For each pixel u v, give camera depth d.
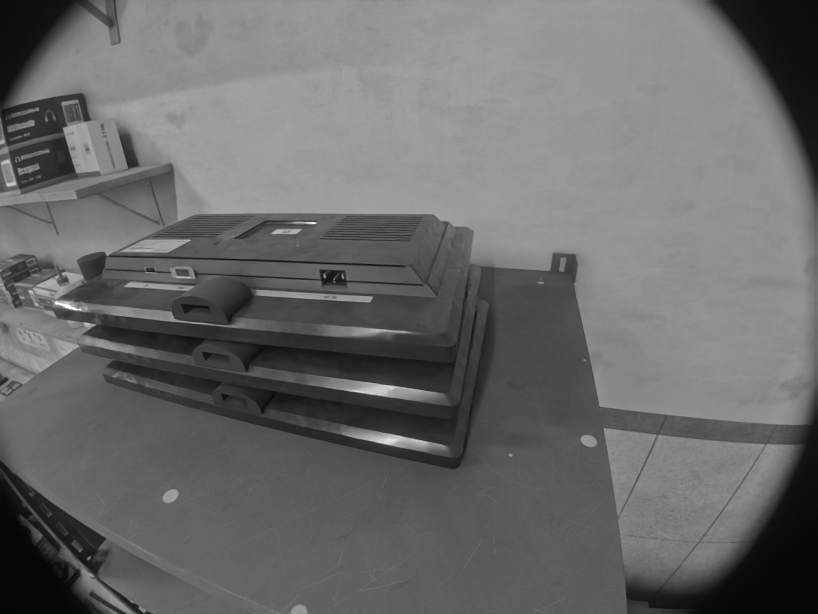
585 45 0.497
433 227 0.435
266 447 0.354
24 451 0.343
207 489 0.313
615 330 0.684
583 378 0.412
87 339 0.409
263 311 0.332
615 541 0.252
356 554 0.261
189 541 0.270
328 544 0.269
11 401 0.415
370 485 0.313
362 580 0.244
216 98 0.702
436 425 0.339
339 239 0.405
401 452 0.332
